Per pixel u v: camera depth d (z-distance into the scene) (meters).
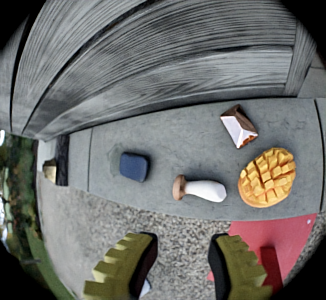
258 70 0.190
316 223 0.336
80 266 1.308
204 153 0.315
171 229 0.795
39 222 2.493
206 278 0.596
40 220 2.427
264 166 0.199
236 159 0.277
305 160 0.189
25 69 0.161
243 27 0.115
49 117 0.447
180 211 0.320
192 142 0.333
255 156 0.256
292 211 0.186
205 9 0.103
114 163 0.451
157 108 0.402
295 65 0.137
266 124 0.250
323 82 0.428
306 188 0.177
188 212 0.310
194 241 0.710
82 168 0.554
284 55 0.130
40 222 2.443
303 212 0.168
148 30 0.145
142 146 0.404
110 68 0.224
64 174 0.616
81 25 0.118
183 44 0.169
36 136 0.803
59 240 1.703
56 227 1.762
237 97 0.299
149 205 0.365
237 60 0.181
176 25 0.135
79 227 1.320
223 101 0.310
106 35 0.148
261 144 0.252
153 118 0.399
